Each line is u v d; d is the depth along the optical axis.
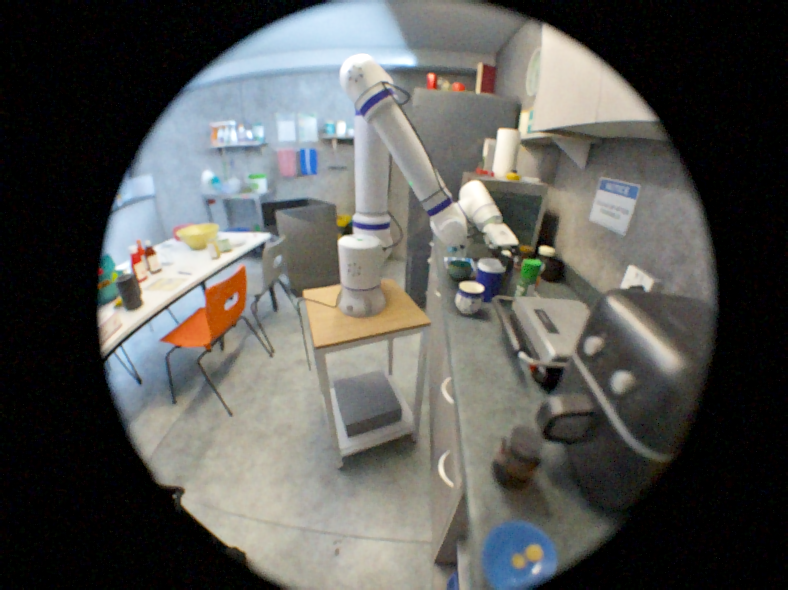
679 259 0.620
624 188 0.837
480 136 1.906
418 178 0.858
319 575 0.882
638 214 0.779
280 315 2.475
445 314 0.923
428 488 1.236
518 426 0.428
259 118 3.029
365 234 1.091
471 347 0.769
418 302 2.625
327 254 2.815
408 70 2.751
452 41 2.237
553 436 0.443
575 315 0.745
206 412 1.502
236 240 2.013
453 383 0.654
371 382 1.490
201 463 1.225
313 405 1.628
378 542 1.019
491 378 0.665
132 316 1.072
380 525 1.080
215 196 3.079
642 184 0.753
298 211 2.421
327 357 2.015
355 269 0.981
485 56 2.456
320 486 1.211
